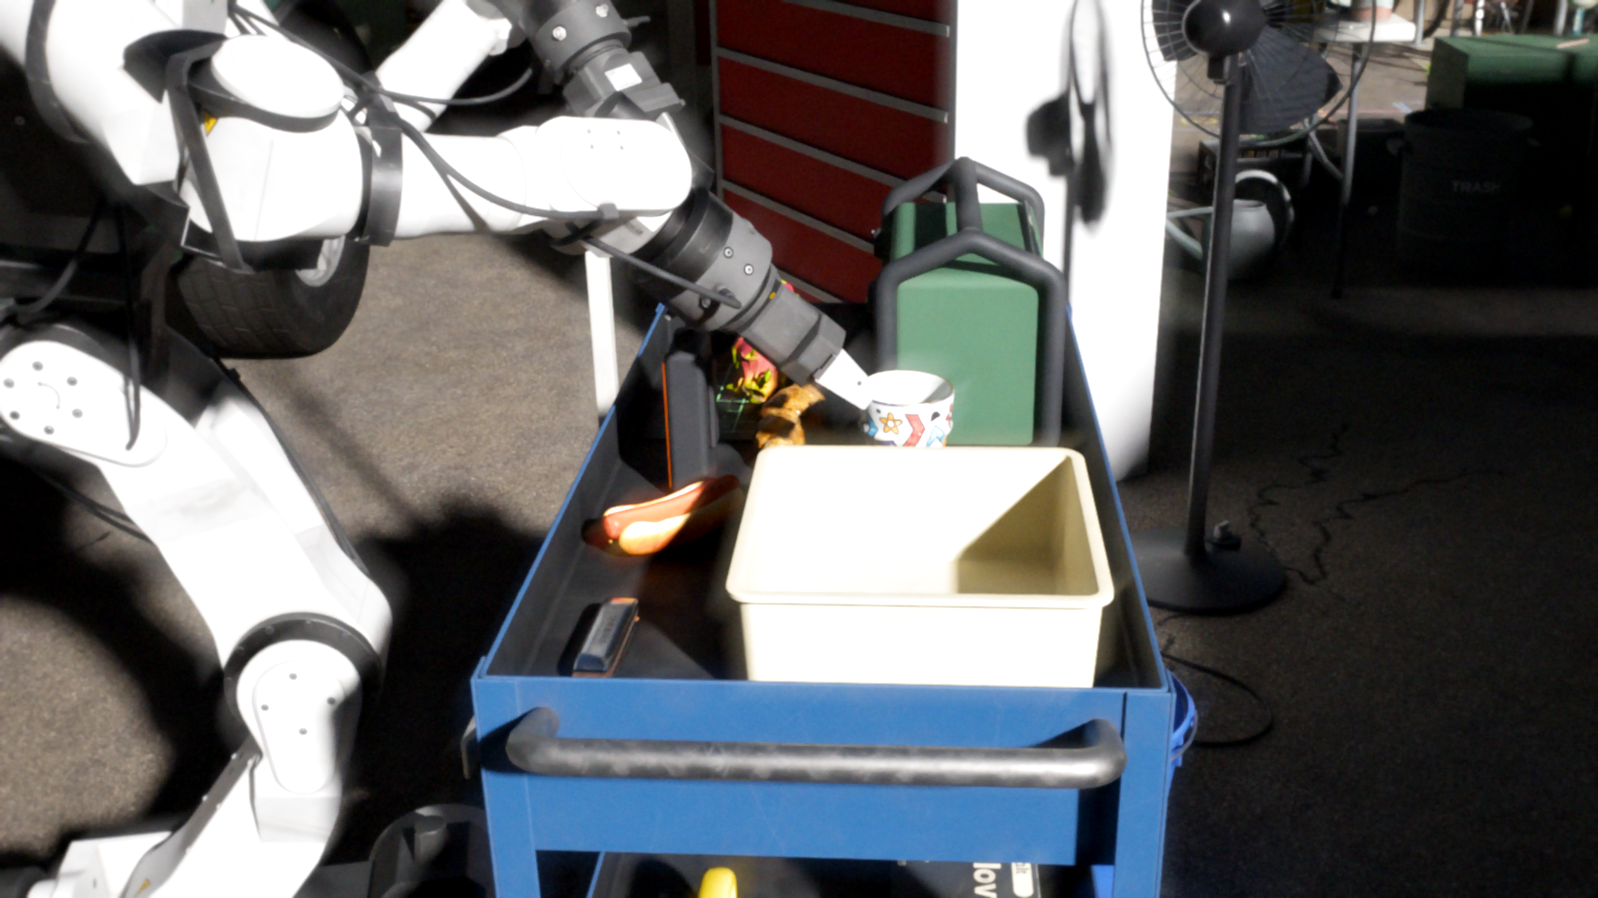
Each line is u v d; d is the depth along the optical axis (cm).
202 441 137.2
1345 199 428.3
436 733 247.6
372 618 153.0
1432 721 244.8
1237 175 449.5
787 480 119.7
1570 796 226.4
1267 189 525.4
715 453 135.6
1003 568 119.0
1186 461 337.9
